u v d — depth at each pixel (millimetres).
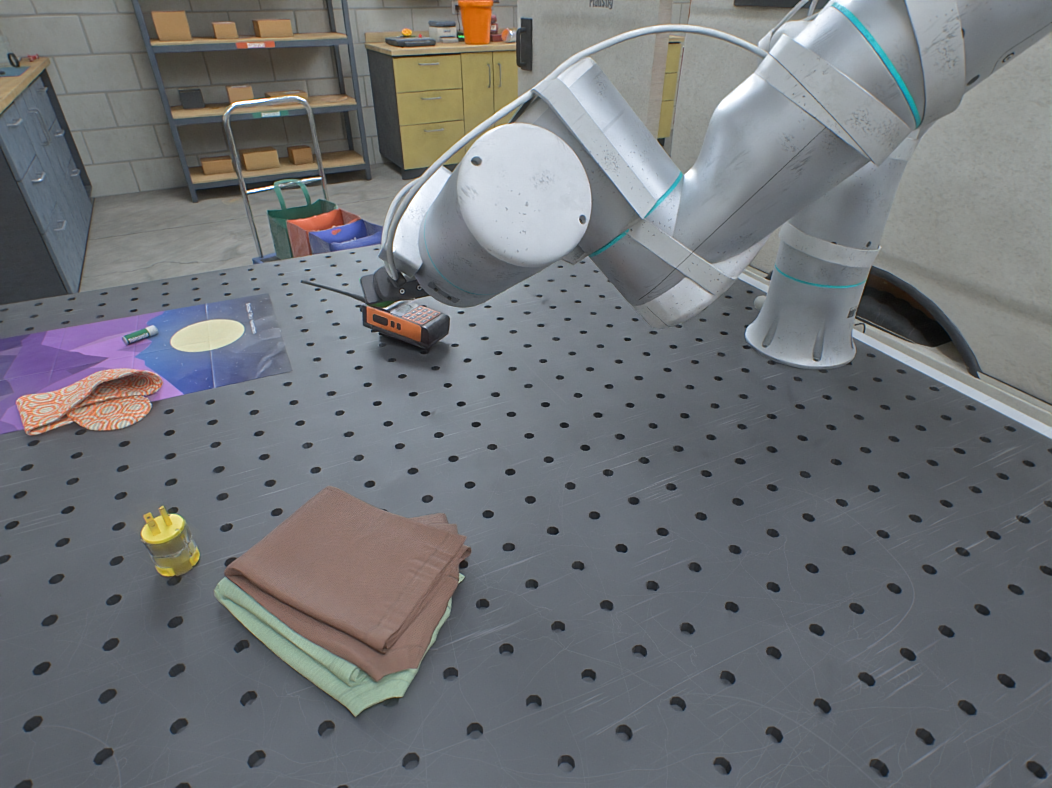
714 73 1730
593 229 485
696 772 436
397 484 685
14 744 451
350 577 544
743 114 430
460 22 5004
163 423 779
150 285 1132
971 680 492
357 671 478
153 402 818
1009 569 585
